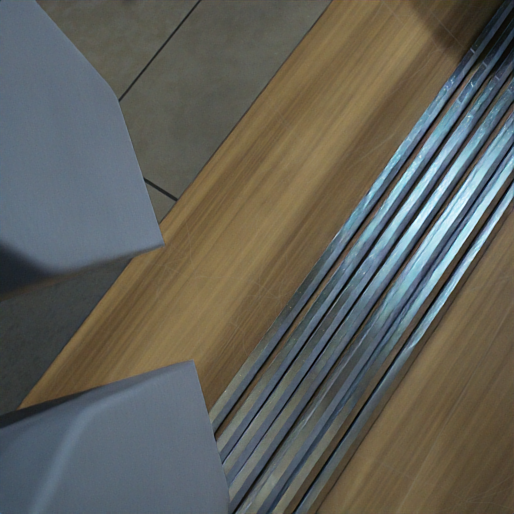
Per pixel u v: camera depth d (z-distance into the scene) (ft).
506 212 0.927
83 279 2.191
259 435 0.894
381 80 1.071
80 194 0.188
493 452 0.833
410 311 0.885
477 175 0.934
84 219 0.186
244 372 0.926
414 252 0.952
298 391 0.898
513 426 0.838
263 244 1.013
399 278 0.924
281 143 1.072
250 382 0.939
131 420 0.178
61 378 1.010
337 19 1.137
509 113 0.998
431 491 0.833
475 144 0.972
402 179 0.978
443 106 1.016
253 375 0.929
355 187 1.012
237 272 1.006
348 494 0.854
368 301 0.922
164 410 0.199
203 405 0.230
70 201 0.181
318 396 0.890
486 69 1.015
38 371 2.206
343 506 0.850
